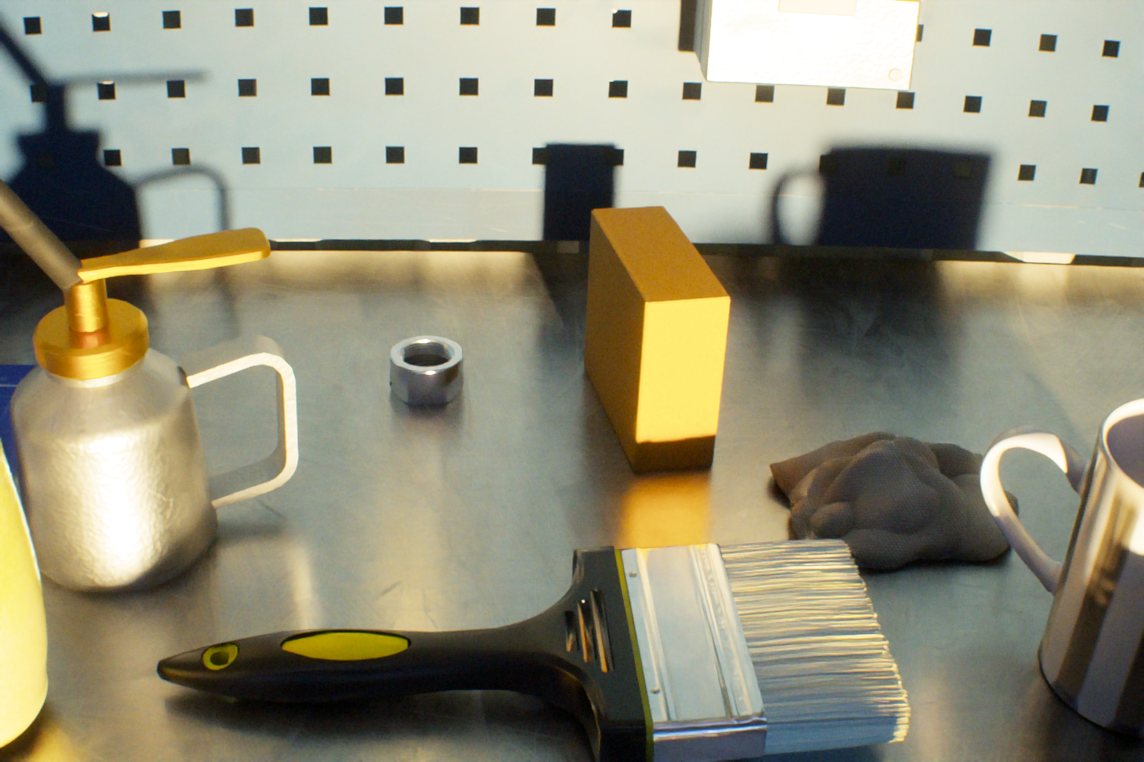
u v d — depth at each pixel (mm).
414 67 711
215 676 471
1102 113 792
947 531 562
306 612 524
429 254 792
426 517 580
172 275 761
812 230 768
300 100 717
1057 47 718
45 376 506
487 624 523
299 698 472
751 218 763
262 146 729
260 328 712
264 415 642
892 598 543
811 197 758
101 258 501
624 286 603
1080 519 477
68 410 497
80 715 468
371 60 708
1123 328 749
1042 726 481
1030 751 470
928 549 562
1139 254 784
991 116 737
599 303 649
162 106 714
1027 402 676
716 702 455
